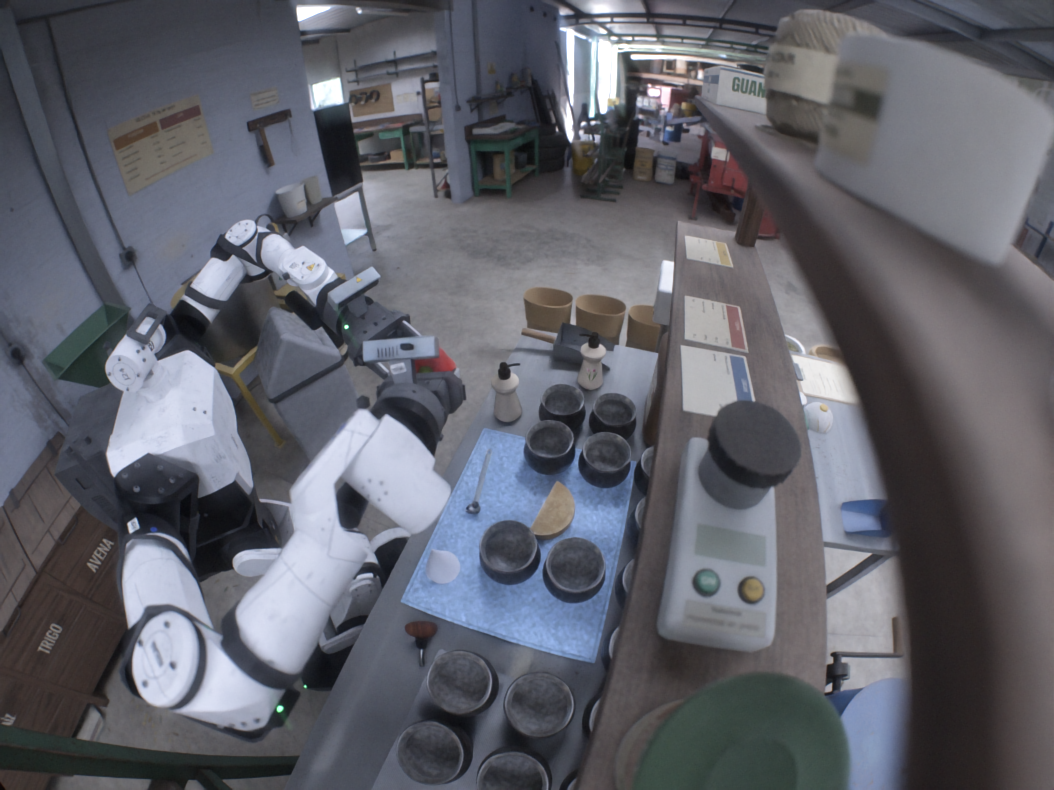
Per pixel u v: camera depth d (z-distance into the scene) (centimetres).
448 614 67.6
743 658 25.9
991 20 113.9
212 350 160.9
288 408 150.7
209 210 176.2
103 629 89.8
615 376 114.8
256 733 21.6
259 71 166.4
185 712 15.2
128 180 117.9
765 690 15.1
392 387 44.8
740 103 43.2
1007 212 6.4
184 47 111.1
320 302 61.9
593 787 19.6
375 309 63.5
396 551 140.5
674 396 47.8
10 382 77.5
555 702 54.8
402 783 43.9
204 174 163.5
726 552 29.2
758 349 54.5
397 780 44.2
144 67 96.2
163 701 13.9
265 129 192.4
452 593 70.7
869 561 85.1
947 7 142.4
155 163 129.7
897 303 5.0
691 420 44.9
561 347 114.6
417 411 40.5
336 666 110.1
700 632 25.0
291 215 224.5
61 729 50.6
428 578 72.8
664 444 42.6
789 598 29.1
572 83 857.0
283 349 136.8
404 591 70.9
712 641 25.1
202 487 45.5
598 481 83.7
